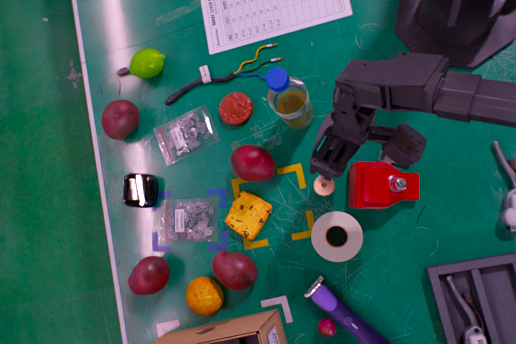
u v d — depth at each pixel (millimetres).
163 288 861
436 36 741
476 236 721
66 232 1864
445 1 696
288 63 842
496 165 725
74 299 1818
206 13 900
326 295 748
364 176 724
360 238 727
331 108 810
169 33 921
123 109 858
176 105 898
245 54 869
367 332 725
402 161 560
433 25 723
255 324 689
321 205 795
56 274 1854
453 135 748
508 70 736
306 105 705
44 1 2034
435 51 762
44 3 2033
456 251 727
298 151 818
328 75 818
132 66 877
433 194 746
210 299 797
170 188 881
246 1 879
